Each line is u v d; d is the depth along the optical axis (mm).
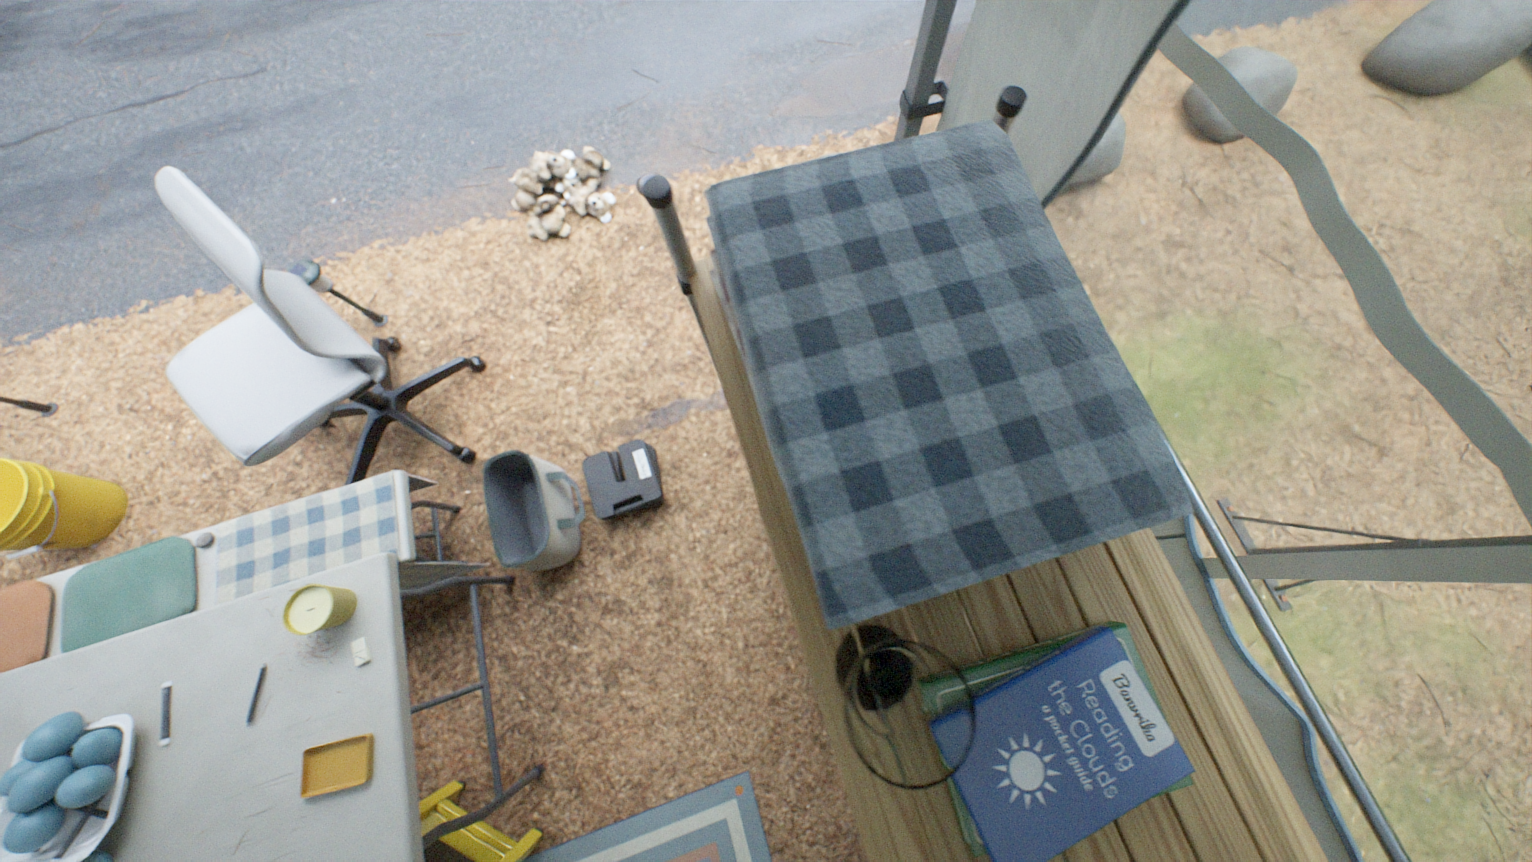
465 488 1825
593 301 2066
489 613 1698
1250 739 438
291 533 1353
